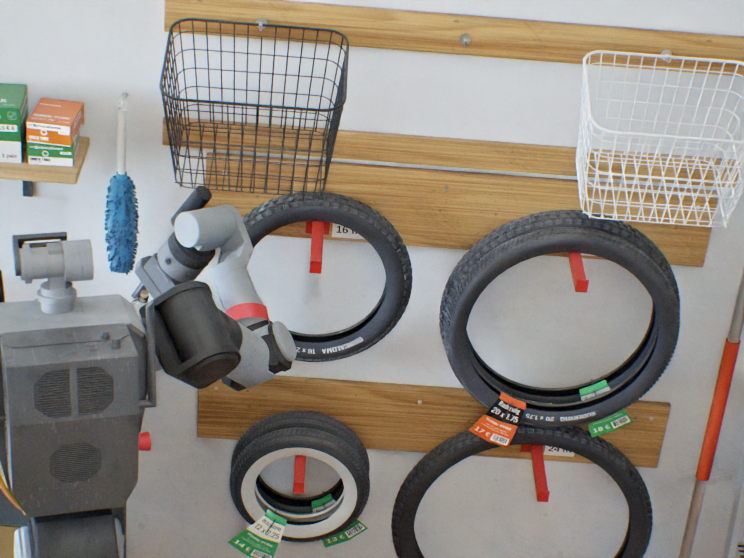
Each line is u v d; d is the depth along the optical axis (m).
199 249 2.928
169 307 2.611
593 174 3.297
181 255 2.950
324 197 3.272
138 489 3.772
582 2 3.115
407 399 3.606
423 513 3.810
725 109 3.198
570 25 3.123
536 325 3.521
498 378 3.551
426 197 3.327
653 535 3.845
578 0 3.113
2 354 2.443
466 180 3.305
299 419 3.563
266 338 2.822
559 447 3.604
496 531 3.839
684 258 3.405
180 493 3.778
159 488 3.770
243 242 2.950
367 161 3.303
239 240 2.957
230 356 2.579
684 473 3.743
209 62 3.185
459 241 3.384
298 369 3.585
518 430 3.580
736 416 3.653
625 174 3.030
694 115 3.211
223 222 2.930
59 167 3.150
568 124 3.257
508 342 3.545
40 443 2.439
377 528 3.835
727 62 3.130
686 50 3.149
